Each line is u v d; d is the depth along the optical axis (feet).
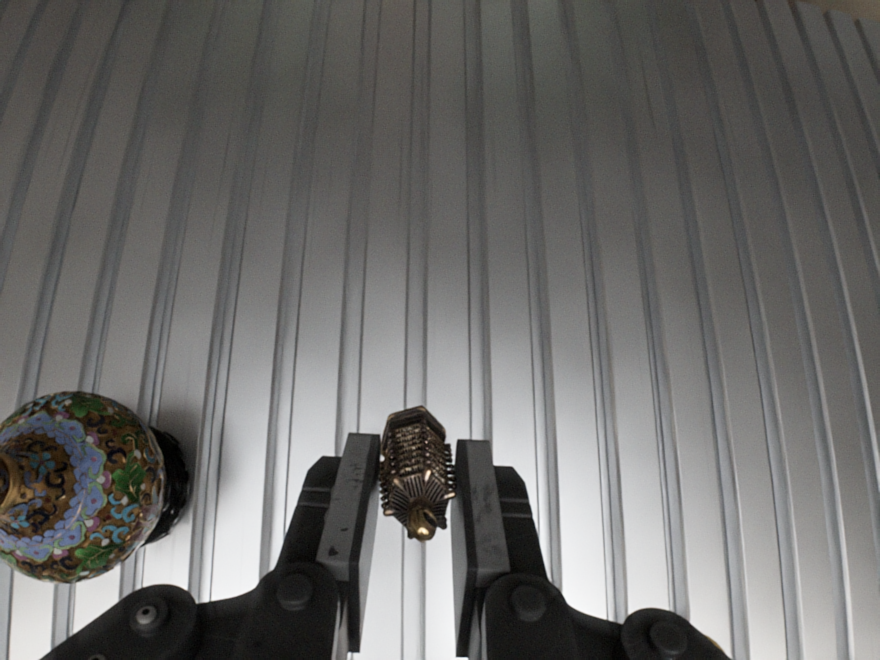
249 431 0.760
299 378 0.788
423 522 0.268
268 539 0.750
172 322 0.791
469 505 0.294
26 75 0.886
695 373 0.855
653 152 0.969
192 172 0.906
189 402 0.761
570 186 0.928
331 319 0.818
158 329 0.811
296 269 0.876
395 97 0.943
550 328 0.851
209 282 0.814
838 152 1.056
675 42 1.057
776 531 0.796
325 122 0.914
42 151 0.847
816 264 0.942
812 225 0.965
